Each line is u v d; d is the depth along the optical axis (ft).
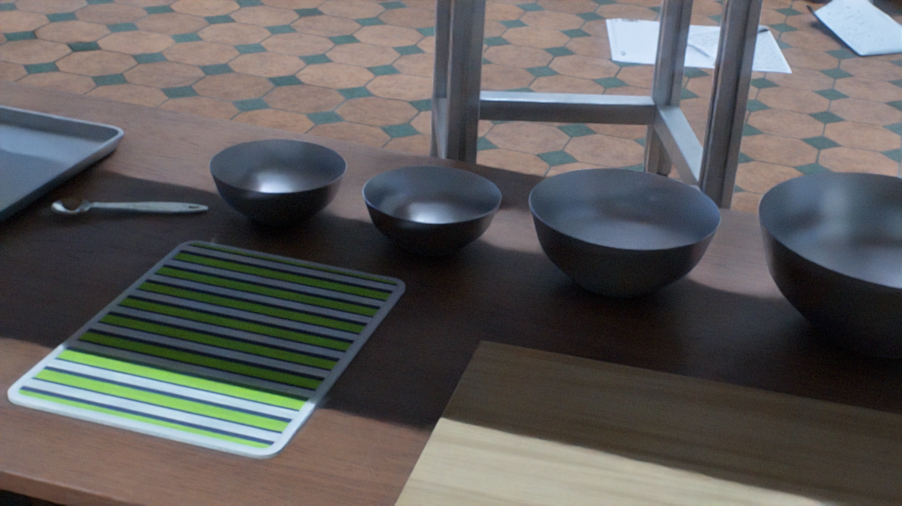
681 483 3.460
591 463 3.510
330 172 4.957
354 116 7.633
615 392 3.832
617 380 3.891
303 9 9.417
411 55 8.685
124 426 3.613
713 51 9.021
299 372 3.911
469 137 5.587
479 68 5.453
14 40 8.371
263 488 3.428
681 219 4.714
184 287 4.317
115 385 3.778
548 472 3.460
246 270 4.452
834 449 3.654
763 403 3.838
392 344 4.120
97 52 8.285
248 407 3.729
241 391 3.799
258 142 4.986
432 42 8.962
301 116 7.572
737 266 4.784
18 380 3.789
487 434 3.594
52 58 8.127
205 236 4.684
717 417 3.754
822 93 8.613
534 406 3.735
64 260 4.449
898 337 4.025
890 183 4.659
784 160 7.517
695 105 8.228
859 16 9.725
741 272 4.743
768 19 10.070
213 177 4.693
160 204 4.844
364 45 8.798
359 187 5.156
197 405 3.719
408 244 4.557
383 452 3.608
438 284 4.493
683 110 8.131
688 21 6.659
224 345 4.015
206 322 4.129
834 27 9.708
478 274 4.580
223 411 3.702
